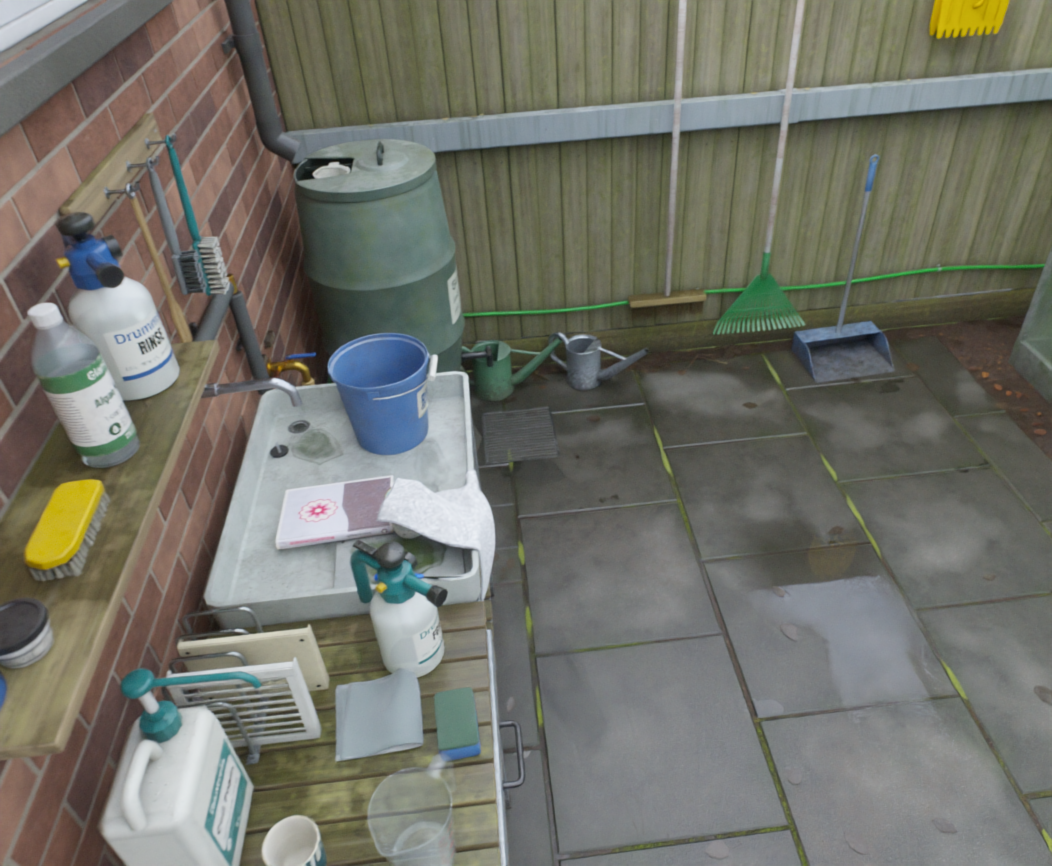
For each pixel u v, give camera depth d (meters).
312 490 1.885
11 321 1.149
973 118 3.244
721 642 2.487
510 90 2.996
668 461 3.169
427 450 2.020
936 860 1.958
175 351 1.382
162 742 1.128
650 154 3.198
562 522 2.930
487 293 3.495
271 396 2.123
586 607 2.620
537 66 2.955
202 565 1.758
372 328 2.684
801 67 3.057
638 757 2.205
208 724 1.165
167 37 1.882
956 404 3.356
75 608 0.942
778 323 3.597
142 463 1.148
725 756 2.194
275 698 1.459
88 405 1.080
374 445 1.992
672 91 3.061
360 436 1.998
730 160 3.243
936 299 3.752
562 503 3.008
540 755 2.224
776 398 3.451
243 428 2.139
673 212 3.227
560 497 3.034
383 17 2.809
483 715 1.412
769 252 3.386
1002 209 3.503
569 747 2.238
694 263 3.511
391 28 2.830
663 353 3.764
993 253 3.644
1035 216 3.545
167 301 1.716
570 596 2.659
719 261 3.516
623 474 3.118
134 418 1.234
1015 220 3.547
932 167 3.357
